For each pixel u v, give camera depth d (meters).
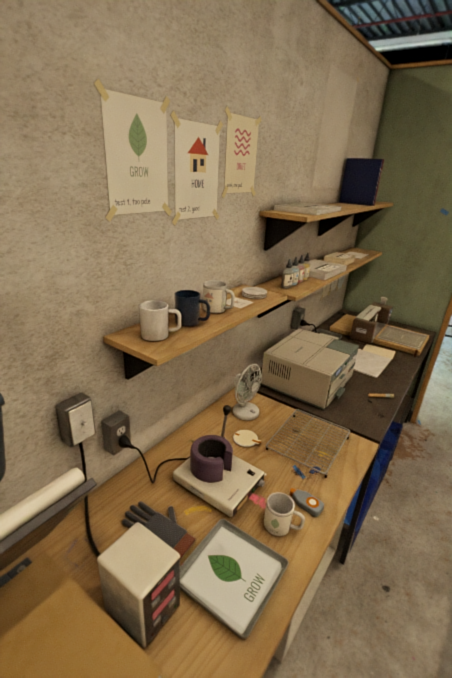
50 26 0.730
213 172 1.246
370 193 2.113
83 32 0.783
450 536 2.041
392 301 2.760
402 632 1.598
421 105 2.282
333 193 2.155
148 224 1.082
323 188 2.020
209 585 0.955
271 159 1.515
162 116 1.010
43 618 0.750
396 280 2.696
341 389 1.778
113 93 0.876
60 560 0.999
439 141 2.288
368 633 1.588
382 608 1.683
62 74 0.774
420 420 3.004
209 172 1.230
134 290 1.113
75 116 0.821
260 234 1.617
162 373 1.339
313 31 1.494
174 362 1.379
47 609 0.766
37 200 0.806
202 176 1.208
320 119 1.760
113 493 1.210
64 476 0.560
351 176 2.142
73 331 0.979
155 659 0.811
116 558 0.791
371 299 2.846
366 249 2.748
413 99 2.296
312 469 1.353
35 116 0.755
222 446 1.268
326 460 1.399
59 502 0.532
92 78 0.827
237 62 1.189
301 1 1.371
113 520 1.119
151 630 0.796
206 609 0.896
